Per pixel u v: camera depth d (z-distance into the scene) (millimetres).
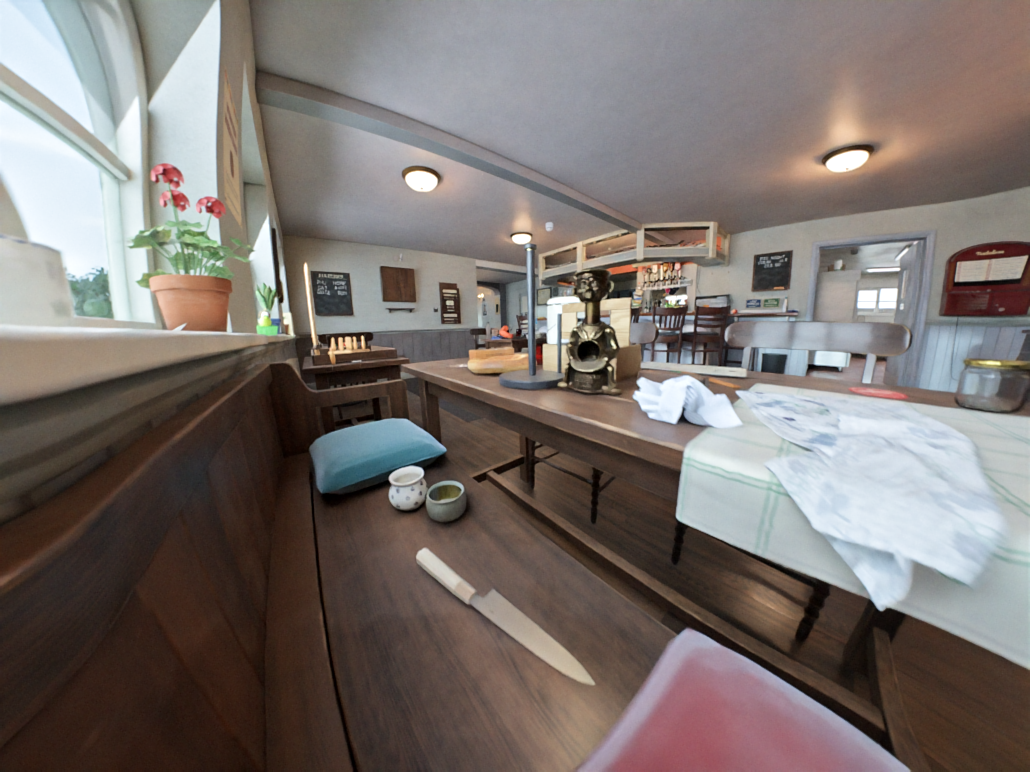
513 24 1093
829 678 515
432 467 824
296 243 3674
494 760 218
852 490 182
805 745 148
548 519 1001
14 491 106
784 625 670
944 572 123
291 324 2952
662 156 2172
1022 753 393
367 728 238
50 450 119
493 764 214
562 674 298
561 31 1130
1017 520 130
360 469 664
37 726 80
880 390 474
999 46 975
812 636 623
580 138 1972
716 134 1839
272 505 584
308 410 920
